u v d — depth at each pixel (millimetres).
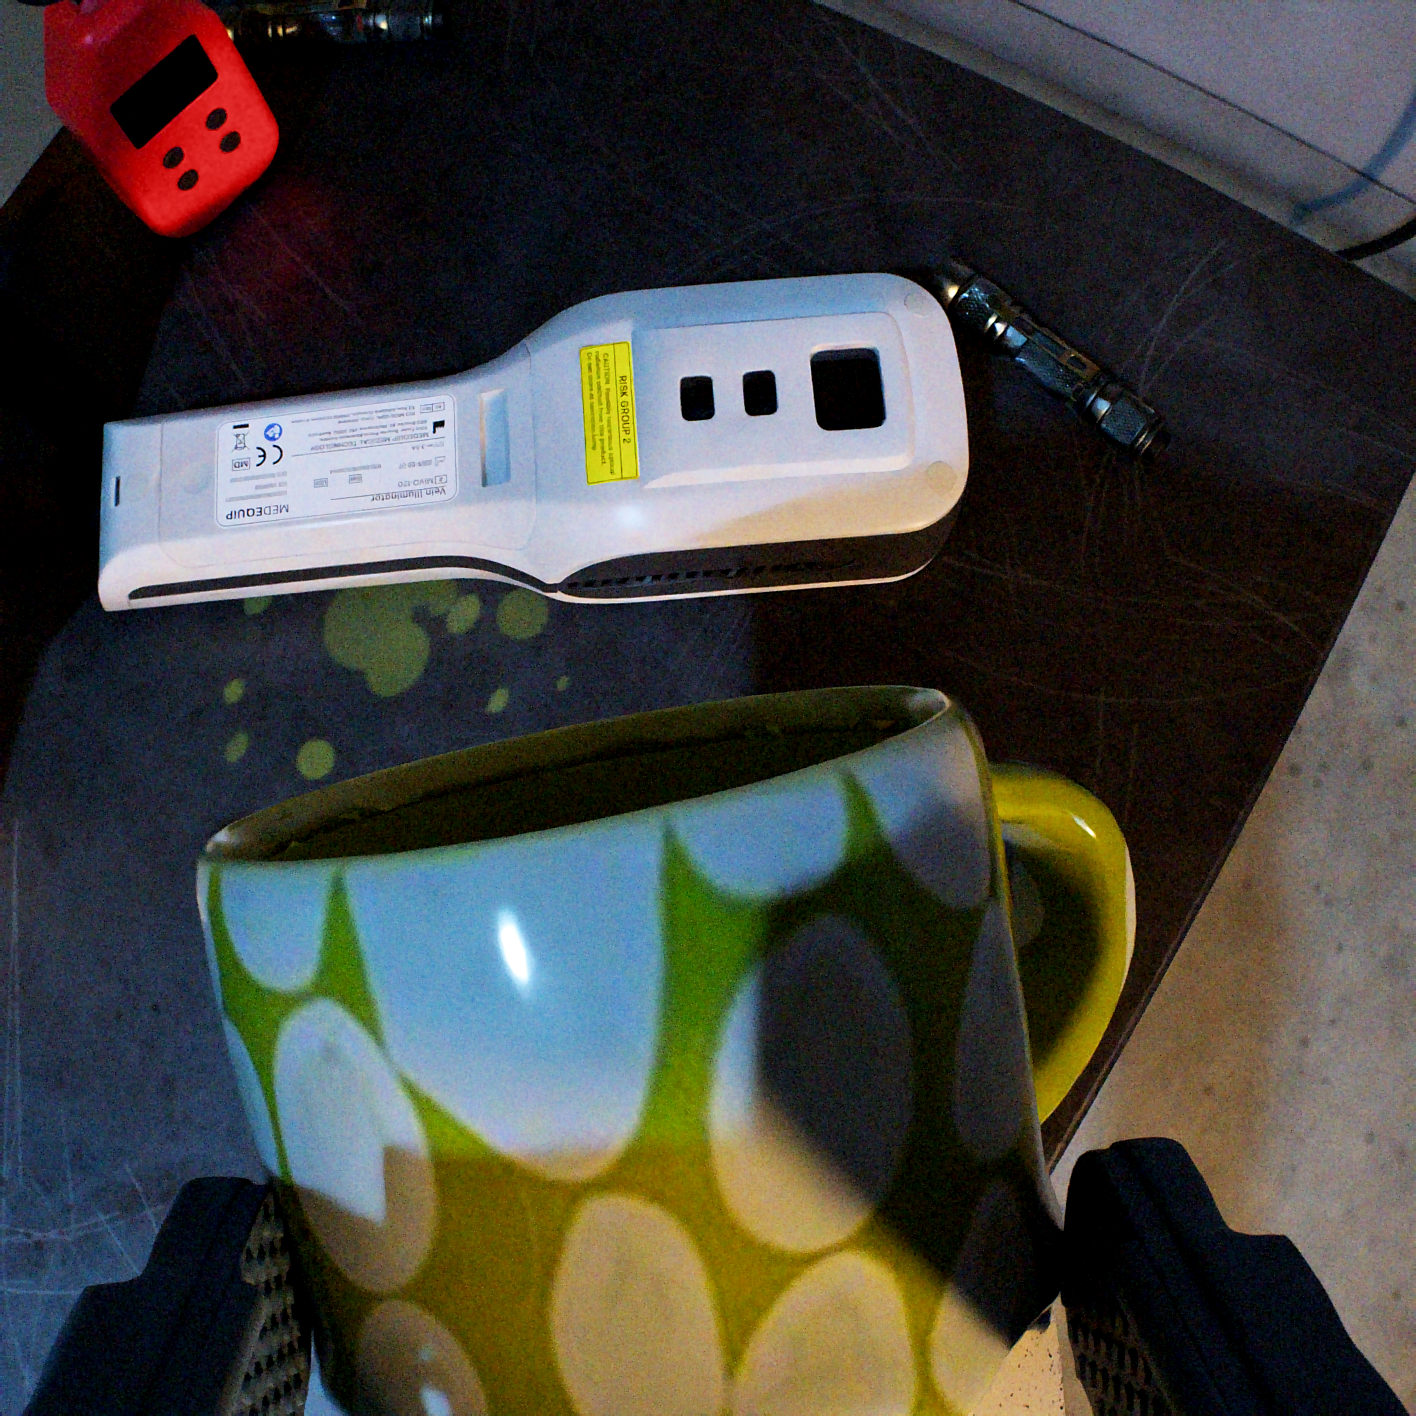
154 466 373
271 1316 152
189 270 440
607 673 404
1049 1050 198
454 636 409
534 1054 134
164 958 395
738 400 354
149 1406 119
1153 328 415
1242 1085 1192
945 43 1416
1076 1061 199
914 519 355
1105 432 400
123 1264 378
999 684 396
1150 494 405
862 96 437
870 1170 142
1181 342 413
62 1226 381
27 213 444
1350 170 1263
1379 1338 1137
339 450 372
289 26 443
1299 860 1227
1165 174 425
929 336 361
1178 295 417
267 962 143
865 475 354
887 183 430
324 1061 141
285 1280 159
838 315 357
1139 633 397
